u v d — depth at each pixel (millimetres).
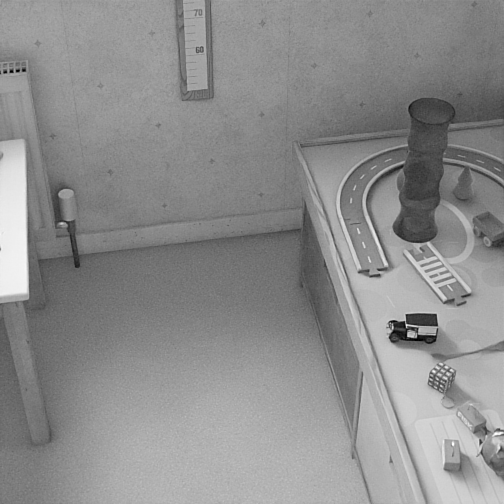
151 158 2645
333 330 2355
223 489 2239
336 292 2107
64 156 2592
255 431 2357
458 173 2337
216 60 2486
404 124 2721
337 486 2245
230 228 2837
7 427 2362
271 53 2501
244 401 2422
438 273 2078
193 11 2375
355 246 2138
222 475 2266
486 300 2032
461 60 2618
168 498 2221
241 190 2770
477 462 1741
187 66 2469
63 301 2669
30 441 2333
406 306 2018
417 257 2114
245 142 2666
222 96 2558
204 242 2843
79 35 2375
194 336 2578
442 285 2051
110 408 2405
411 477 1704
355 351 2151
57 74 2432
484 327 1977
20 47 2368
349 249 2136
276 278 2736
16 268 2038
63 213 2620
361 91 2625
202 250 2818
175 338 2572
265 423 2374
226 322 2614
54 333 2584
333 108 2645
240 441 2335
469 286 2061
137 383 2462
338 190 2267
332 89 2605
